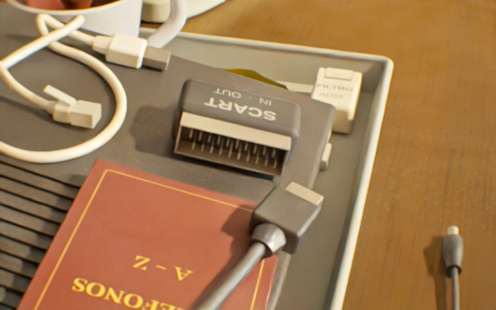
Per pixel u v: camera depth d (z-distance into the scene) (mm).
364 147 516
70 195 362
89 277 316
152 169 388
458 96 614
